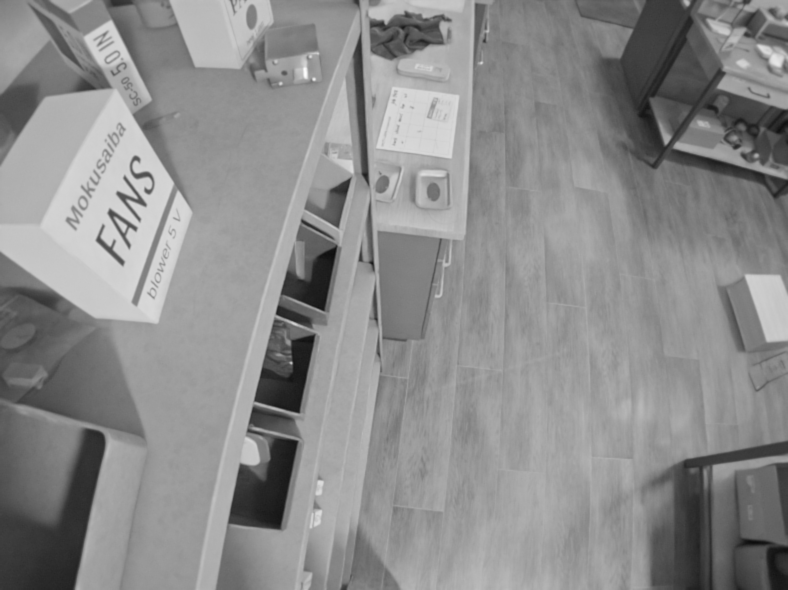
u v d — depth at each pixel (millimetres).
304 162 299
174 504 200
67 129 166
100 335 238
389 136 1035
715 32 1660
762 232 2070
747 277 1760
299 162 298
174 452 211
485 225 2012
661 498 1482
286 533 452
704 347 1762
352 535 1310
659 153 2285
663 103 2248
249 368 239
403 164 999
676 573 1350
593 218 2052
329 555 695
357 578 1365
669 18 1991
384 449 1567
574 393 1670
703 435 1588
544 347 1754
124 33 385
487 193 2097
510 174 2157
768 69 1564
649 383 1689
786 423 1599
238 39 329
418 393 1663
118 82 293
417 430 1601
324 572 681
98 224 180
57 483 196
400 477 1524
